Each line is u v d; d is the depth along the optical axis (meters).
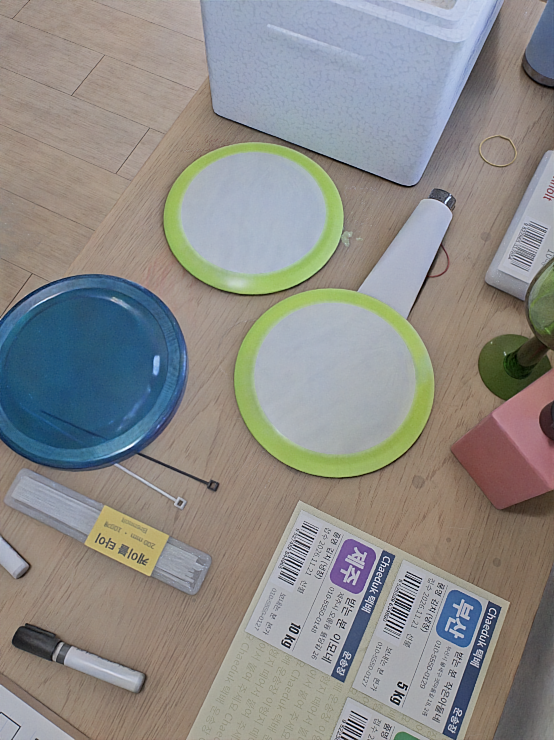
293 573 0.566
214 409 0.624
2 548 0.559
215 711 0.525
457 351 0.647
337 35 0.572
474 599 0.558
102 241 0.694
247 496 0.592
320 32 0.578
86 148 1.658
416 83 0.581
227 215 0.685
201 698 0.530
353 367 0.621
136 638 0.547
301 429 0.601
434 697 0.529
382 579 0.564
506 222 0.705
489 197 0.717
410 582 0.563
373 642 0.545
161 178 0.725
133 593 0.560
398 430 0.603
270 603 0.556
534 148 0.744
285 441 0.599
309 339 0.633
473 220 0.706
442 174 0.729
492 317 0.662
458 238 0.697
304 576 0.565
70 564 0.569
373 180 0.725
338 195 0.707
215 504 0.590
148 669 0.538
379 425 0.603
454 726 0.521
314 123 0.691
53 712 0.523
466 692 0.530
